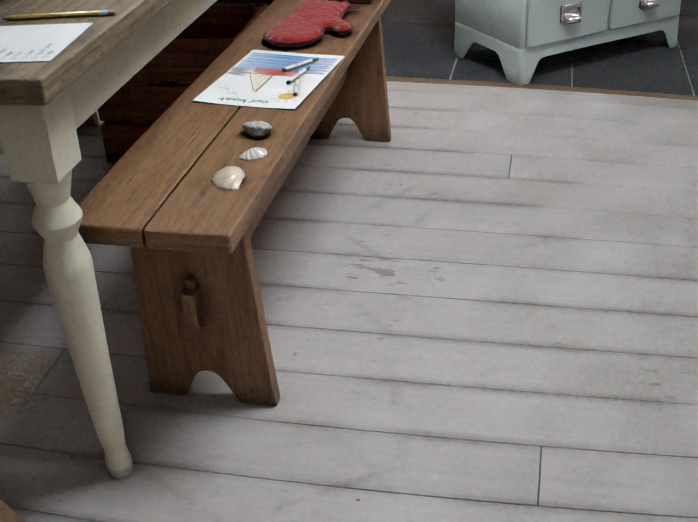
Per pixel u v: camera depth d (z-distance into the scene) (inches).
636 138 105.73
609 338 74.16
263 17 86.34
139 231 53.39
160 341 65.39
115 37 48.83
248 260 60.55
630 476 61.40
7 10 51.52
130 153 61.77
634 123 109.26
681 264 83.37
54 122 46.48
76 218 50.14
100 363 55.34
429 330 75.01
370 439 64.44
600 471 61.83
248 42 80.33
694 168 99.56
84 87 50.92
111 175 59.06
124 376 69.80
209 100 69.03
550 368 71.01
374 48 98.36
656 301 78.48
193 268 61.42
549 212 91.10
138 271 62.23
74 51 44.73
